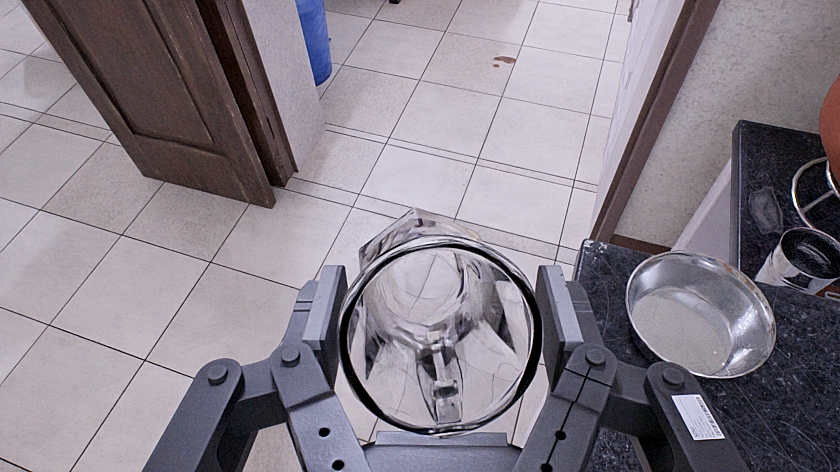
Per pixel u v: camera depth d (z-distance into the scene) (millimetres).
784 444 341
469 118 1759
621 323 393
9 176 1680
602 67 1885
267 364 149
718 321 389
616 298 405
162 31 1116
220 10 1131
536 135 1703
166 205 1589
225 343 1324
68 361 1311
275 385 143
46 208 1598
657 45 1060
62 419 1229
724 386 363
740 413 353
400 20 2093
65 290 1430
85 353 1322
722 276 382
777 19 819
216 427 127
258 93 1354
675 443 122
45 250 1509
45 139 1772
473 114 1769
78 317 1381
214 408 131
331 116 1787
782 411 352
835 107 621
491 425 1188
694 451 118
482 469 117
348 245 1482
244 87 1293
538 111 1767
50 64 2007
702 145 1045
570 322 154
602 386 133
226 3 1151
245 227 1531
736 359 365
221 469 139
